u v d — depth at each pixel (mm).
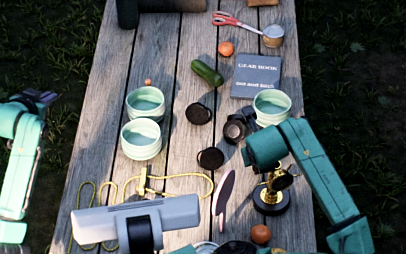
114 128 2099
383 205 2788
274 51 2355
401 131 3113
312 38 3582
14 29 3632
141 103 2150
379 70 3407
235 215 1871
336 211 1234
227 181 1697
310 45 3537
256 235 1786
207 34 2419
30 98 1533
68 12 3737
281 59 2305
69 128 3126
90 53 3497
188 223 1137
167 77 2261
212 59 2325
